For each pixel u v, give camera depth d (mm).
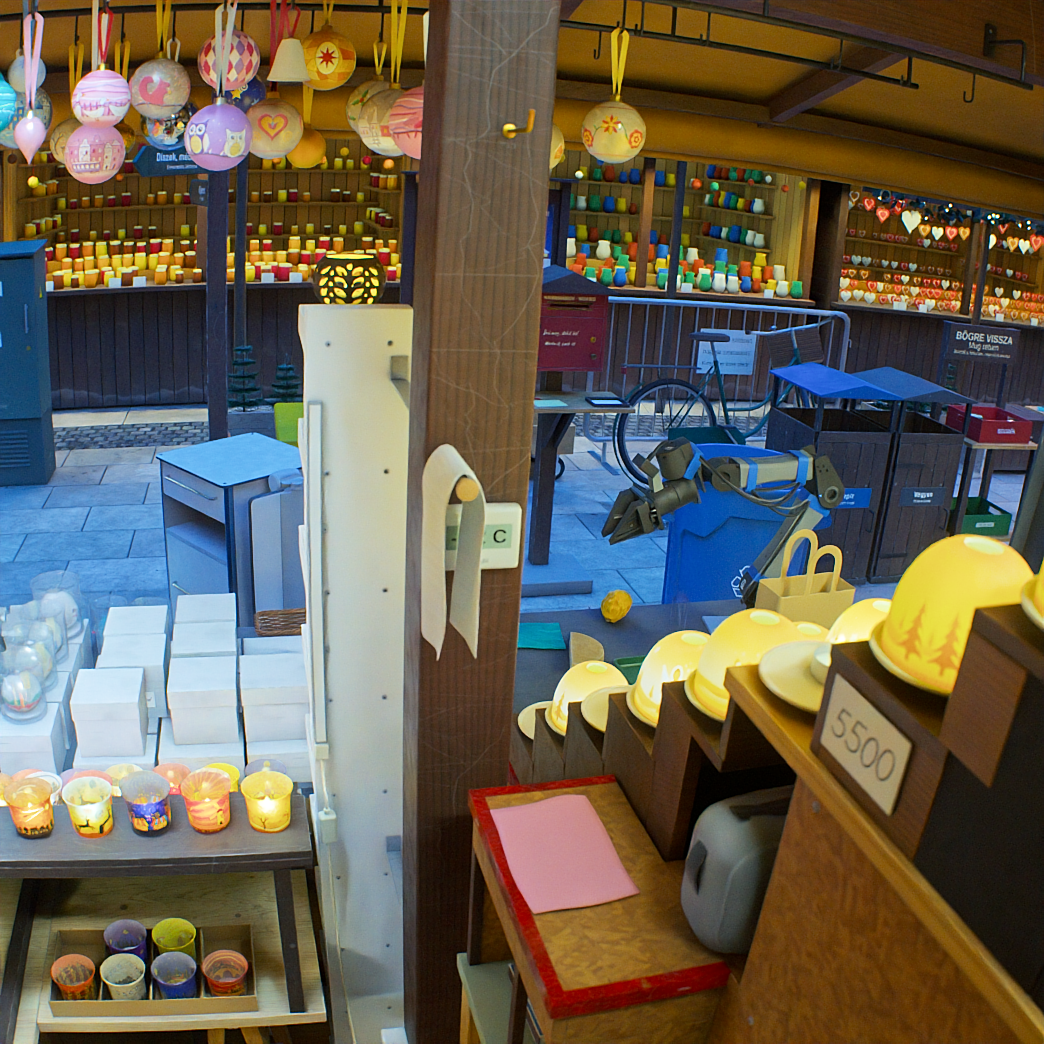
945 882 482
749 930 717
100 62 1052
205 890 1461
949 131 2195
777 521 3672
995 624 449
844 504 4598
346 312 1065
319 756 1251
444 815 1043
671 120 2079
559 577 4513
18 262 4959
